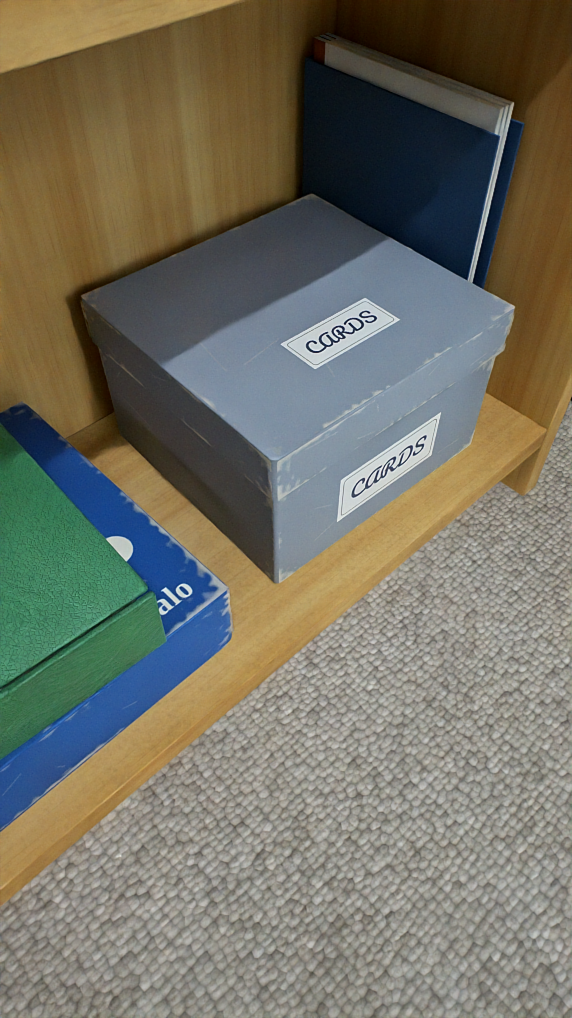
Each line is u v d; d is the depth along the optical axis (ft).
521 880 1.401
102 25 0.522
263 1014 1.268
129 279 1.538
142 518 1.381
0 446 1.293
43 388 1.655
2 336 1.506
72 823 1.218
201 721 1.336
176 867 1.413
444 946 1.332
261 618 1.467
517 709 1.618
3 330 1.500
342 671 1.674
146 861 1.419
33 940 1.337
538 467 1.943
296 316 1.459
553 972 1.309
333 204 1.775
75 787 1.255
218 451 1.359
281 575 1.502
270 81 1.611
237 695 1.387
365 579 1.528
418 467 1.646
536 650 1.711
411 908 1.370
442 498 1.670
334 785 1.511
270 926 1.350
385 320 1.448
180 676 1.334
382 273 1.556
